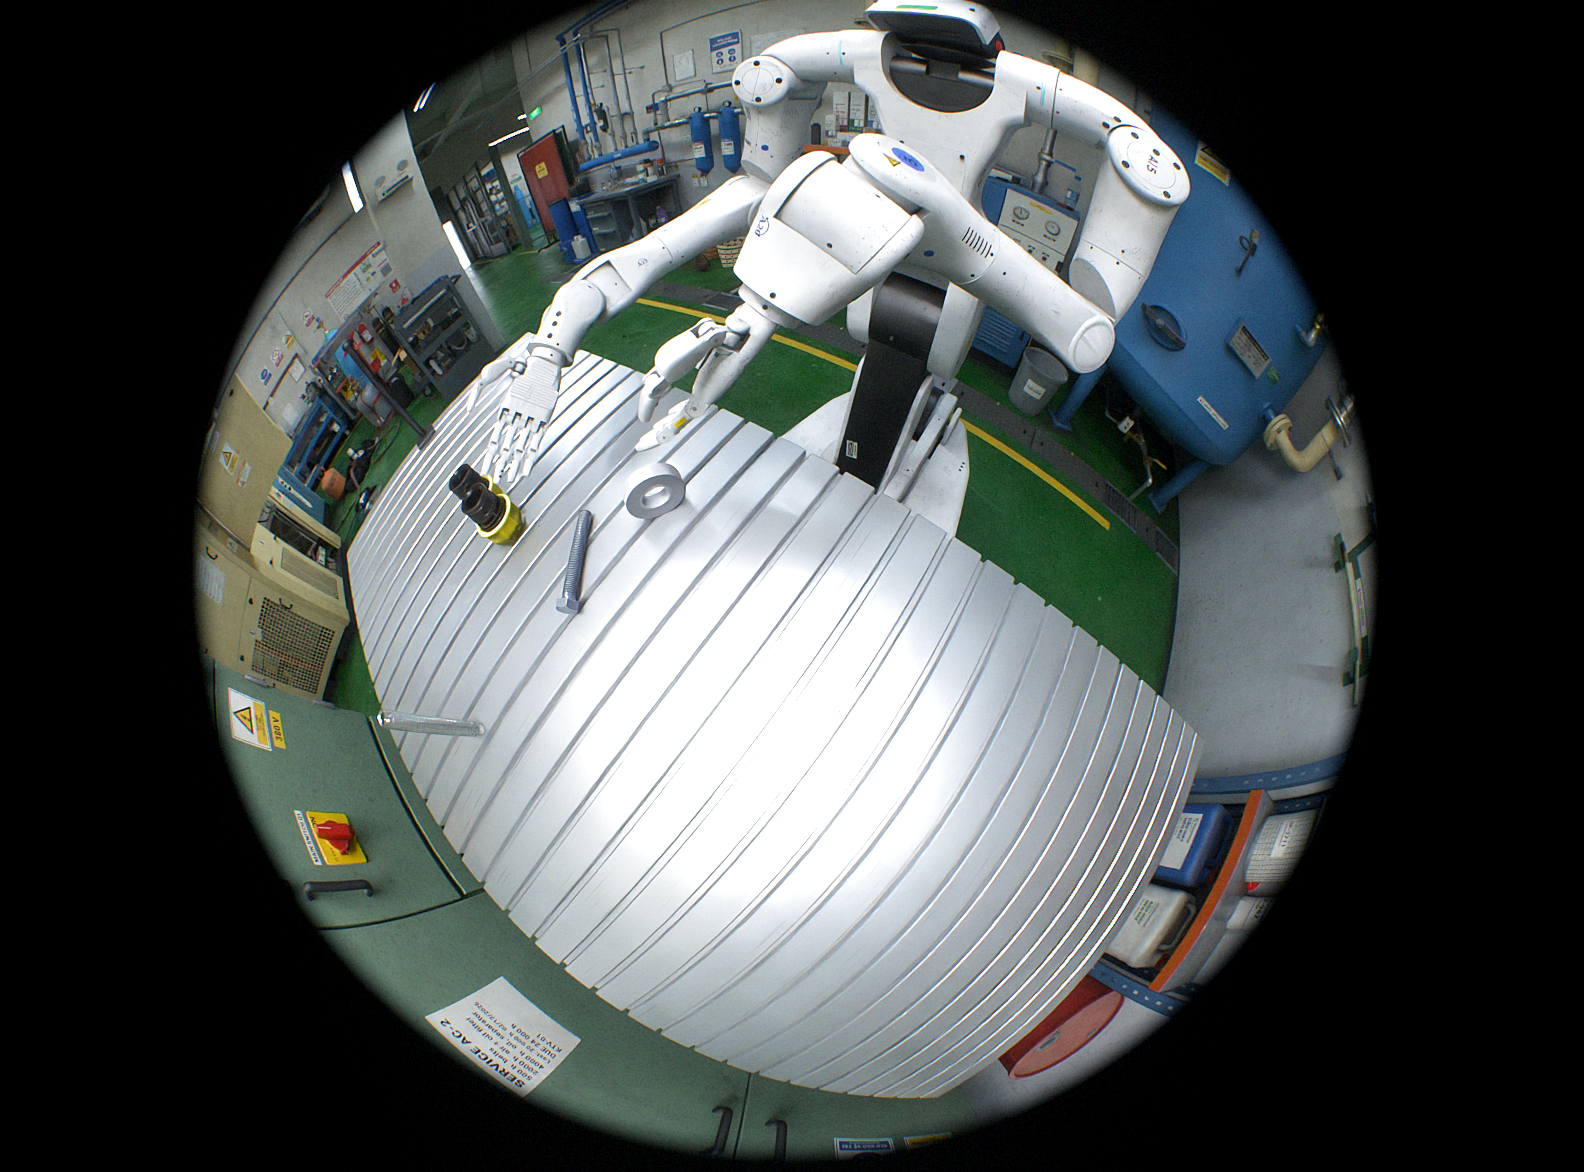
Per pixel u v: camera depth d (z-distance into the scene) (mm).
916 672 349
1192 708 709
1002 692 334
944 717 330
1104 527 1232
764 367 1592
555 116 1136
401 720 197
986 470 1340
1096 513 1259
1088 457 1382
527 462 404
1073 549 1197
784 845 287
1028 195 705
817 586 387
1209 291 313
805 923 250
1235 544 725
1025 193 706
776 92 175
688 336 202
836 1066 131
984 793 295
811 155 126
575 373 556
